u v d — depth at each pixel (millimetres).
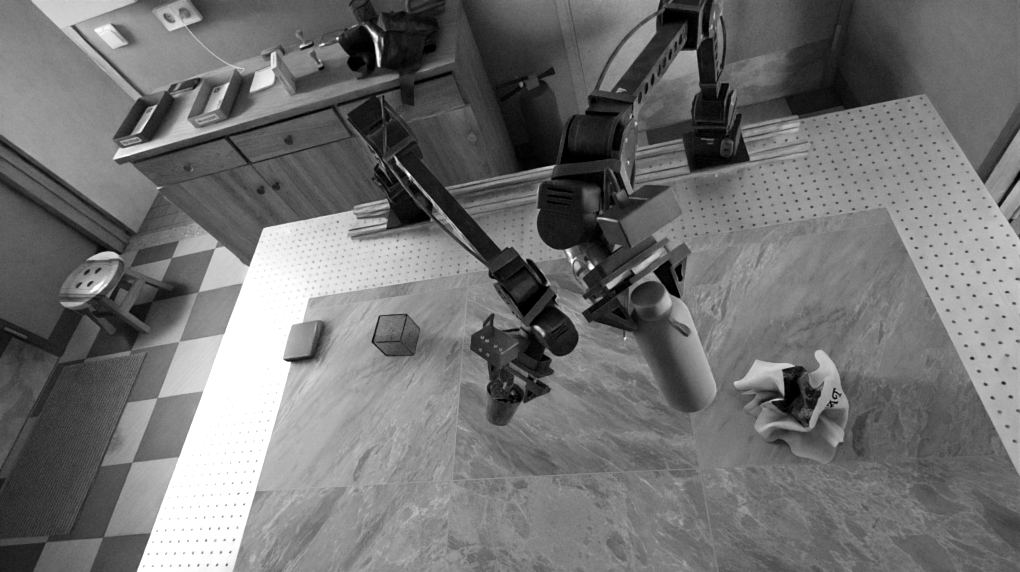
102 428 2481
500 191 1524
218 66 2202
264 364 1433
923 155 1187
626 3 1992
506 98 2151
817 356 964
